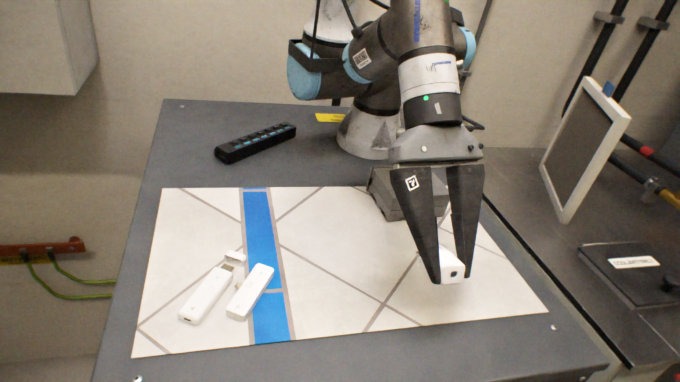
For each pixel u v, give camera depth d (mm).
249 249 522
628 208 917
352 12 604
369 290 495
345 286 495
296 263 514
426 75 419
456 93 427
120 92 914
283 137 763
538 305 515
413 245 576
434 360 430
